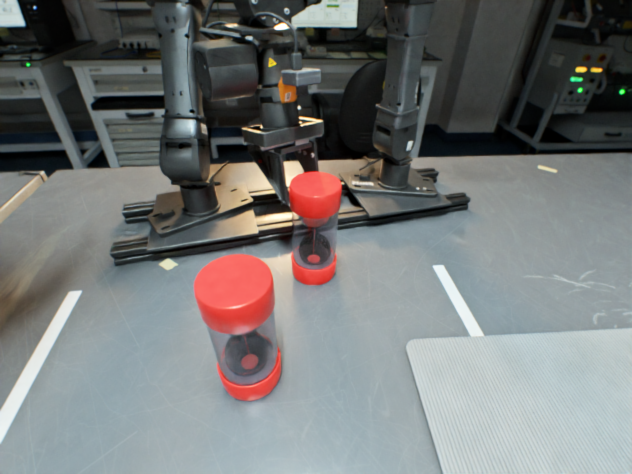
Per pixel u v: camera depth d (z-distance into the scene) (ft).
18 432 1.170
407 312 1.663
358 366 1.423
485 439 1.189
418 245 2.088
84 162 7.853
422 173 2.655
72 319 1.568
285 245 2.052
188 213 1.994
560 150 10.621
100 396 1.286
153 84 6.891
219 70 1.269
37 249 1.956
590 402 1.303
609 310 1.704
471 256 2.018
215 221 2.026
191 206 1.967
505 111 11.279
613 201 2.598
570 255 2.051
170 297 1.696
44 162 8.951
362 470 1.117
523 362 1.440
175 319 1.589
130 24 8.162
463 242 2.125
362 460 1.141
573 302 1.743
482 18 8.692
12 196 2.418
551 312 1.685
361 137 5.994
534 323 1.628
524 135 10.023
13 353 1.416
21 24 7.388
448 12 9.220
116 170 2.768
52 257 1.905
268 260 1.939
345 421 1.243
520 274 1.903
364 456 1.151
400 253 2.022
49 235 2.064
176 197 2.232
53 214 2.244
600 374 1.400
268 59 1.378
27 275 1.786
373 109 5.658
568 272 1.927
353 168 2.911
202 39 7.386
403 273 1.885
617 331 1.581
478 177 2.848
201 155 1.779
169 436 1.182
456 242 2.123
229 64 1.280
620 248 2.122
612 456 1.149
